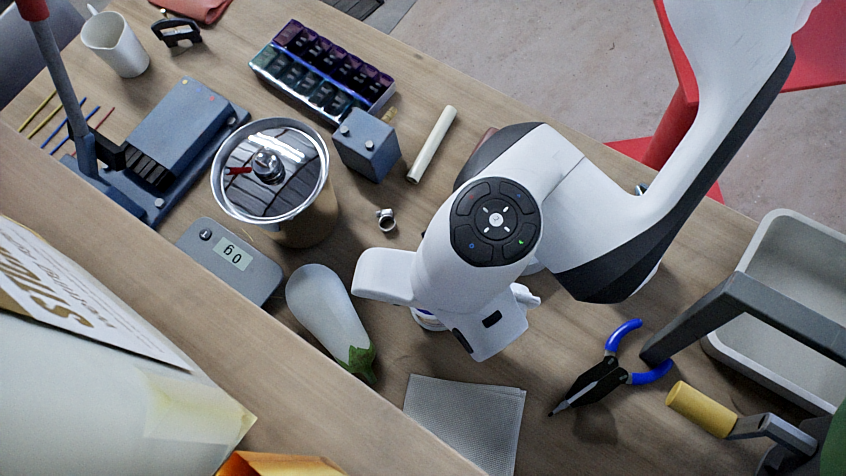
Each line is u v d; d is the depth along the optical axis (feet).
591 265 1.584
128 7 3.401
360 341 2.396
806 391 2.061
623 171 2.696
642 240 1.555
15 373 0.526
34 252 0.906
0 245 0.788
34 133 3.150
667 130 4.322
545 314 2.506
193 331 1.081
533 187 1.477
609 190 1.608
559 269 1.665
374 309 2.599
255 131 2.469
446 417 2.384
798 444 1.252
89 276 1.062
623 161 2.714
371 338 2.554
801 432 1.262
